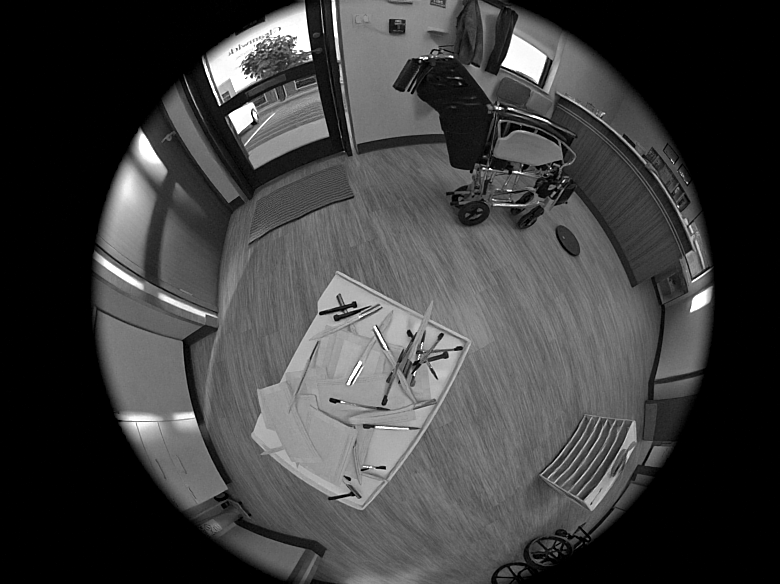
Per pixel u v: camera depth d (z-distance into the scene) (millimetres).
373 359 295
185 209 437
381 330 304
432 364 312
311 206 947
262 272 801
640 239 600
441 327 320
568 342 697
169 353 378
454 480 486
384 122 966
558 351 684
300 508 355
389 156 1155
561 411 569
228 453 411
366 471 232
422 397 286
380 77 577
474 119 364
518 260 851
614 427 265
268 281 784
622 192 620
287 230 894
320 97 641
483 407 613
